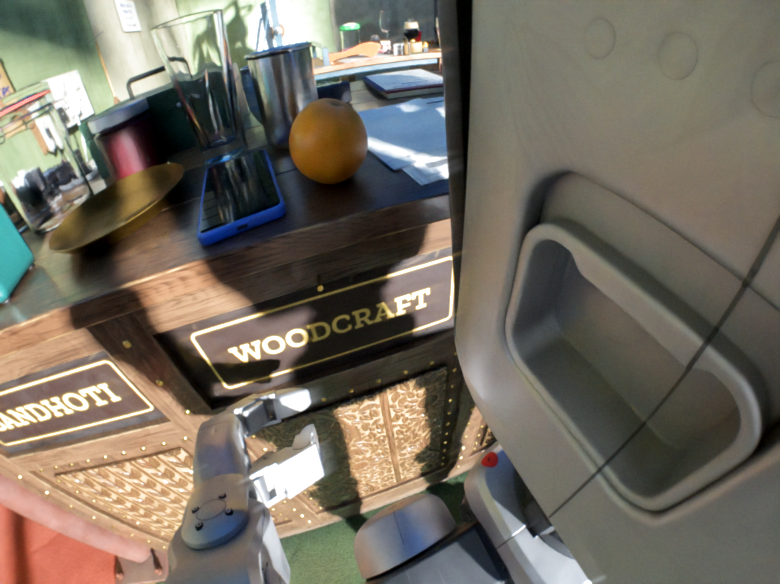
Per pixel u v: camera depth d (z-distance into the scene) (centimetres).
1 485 34.0
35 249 27.1
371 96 53.8
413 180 27.2
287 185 28.8
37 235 30.0
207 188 28.3
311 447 22.4
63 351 22.8
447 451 68.8
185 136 42.6
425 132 35.0
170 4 168.9
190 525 12.2
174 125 41.1
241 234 23.2
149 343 26.0
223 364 31.9
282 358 34.3
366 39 245.2
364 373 39.1
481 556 18.2
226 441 19.8
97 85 89.6
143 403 31.2
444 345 41.3
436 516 22.6
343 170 25.4
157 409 32.5
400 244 29.5
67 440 30.3
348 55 158.5
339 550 73.4
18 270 21.5
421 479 72.9
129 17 112.6
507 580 17.5
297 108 33.3
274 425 40.3
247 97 39.9
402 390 44.9
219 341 30.0
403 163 29.2
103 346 24.3
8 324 17.8
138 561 65.3
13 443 27.1
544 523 14.5
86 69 82.4
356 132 24.5
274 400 27.7
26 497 38.5
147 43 133.8
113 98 100.8
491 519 17.1
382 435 51.6
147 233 25.3
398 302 35.1
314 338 34.1
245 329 30.3
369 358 38.8
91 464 34.3
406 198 24.9
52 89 60.7
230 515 12.9
